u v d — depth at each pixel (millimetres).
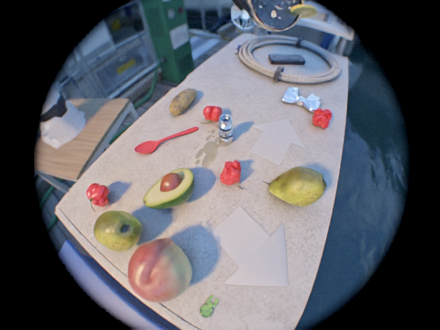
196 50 2396
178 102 401
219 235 262
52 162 482
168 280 175
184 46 1634
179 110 403
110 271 234
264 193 299
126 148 369
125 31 3367
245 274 231
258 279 226
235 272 233
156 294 168
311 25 632
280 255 243
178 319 201
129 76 2004
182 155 352
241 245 253
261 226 269
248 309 206
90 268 333
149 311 333
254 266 236
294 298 210
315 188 231
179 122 407
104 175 332
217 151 354
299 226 266
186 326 195
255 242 255
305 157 338
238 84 486
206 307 209
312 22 626
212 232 265
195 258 246
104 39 2246
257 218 276
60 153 501
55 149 513
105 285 314
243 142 365
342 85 481
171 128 396
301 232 260
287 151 348
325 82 488
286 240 255
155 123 408
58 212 287
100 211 289
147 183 319
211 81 500
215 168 332
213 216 280
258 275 229
